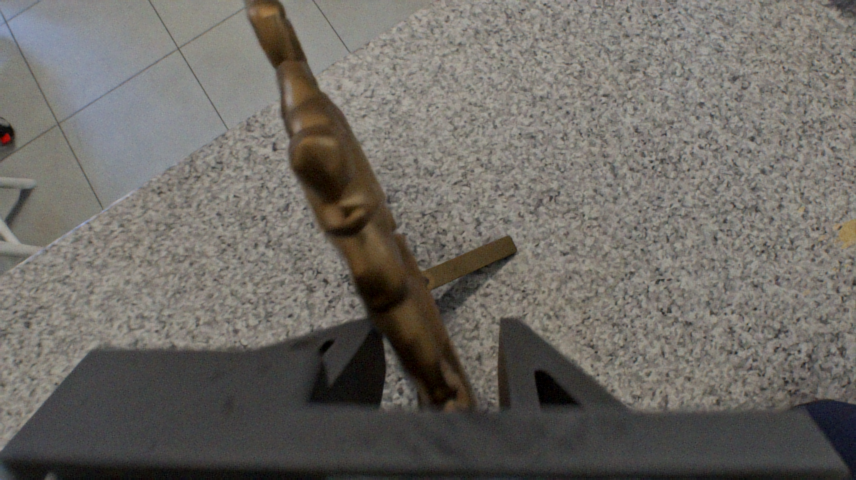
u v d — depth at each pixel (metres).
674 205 0.296
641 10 0.319
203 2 1.348
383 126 0.311
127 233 0.304
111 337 0.293
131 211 0.307
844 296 0.283
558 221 0.297
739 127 0.303
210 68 1.312
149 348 0.060
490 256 0.286
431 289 0.268
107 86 1.313
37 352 0.293
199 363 0.058
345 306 0.292
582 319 0.286
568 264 0.292
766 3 0.317
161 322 0.294
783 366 0.278
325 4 1.333
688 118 0.305
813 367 0.277
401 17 1.319
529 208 0.299
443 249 0.296
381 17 1.321
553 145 0.305
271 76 1.301
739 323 0.283
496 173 0.303
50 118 1.303
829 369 0.277
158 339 0.292
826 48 0.311
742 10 0.317
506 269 0.293
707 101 0.307
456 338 0.287
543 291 0.290
